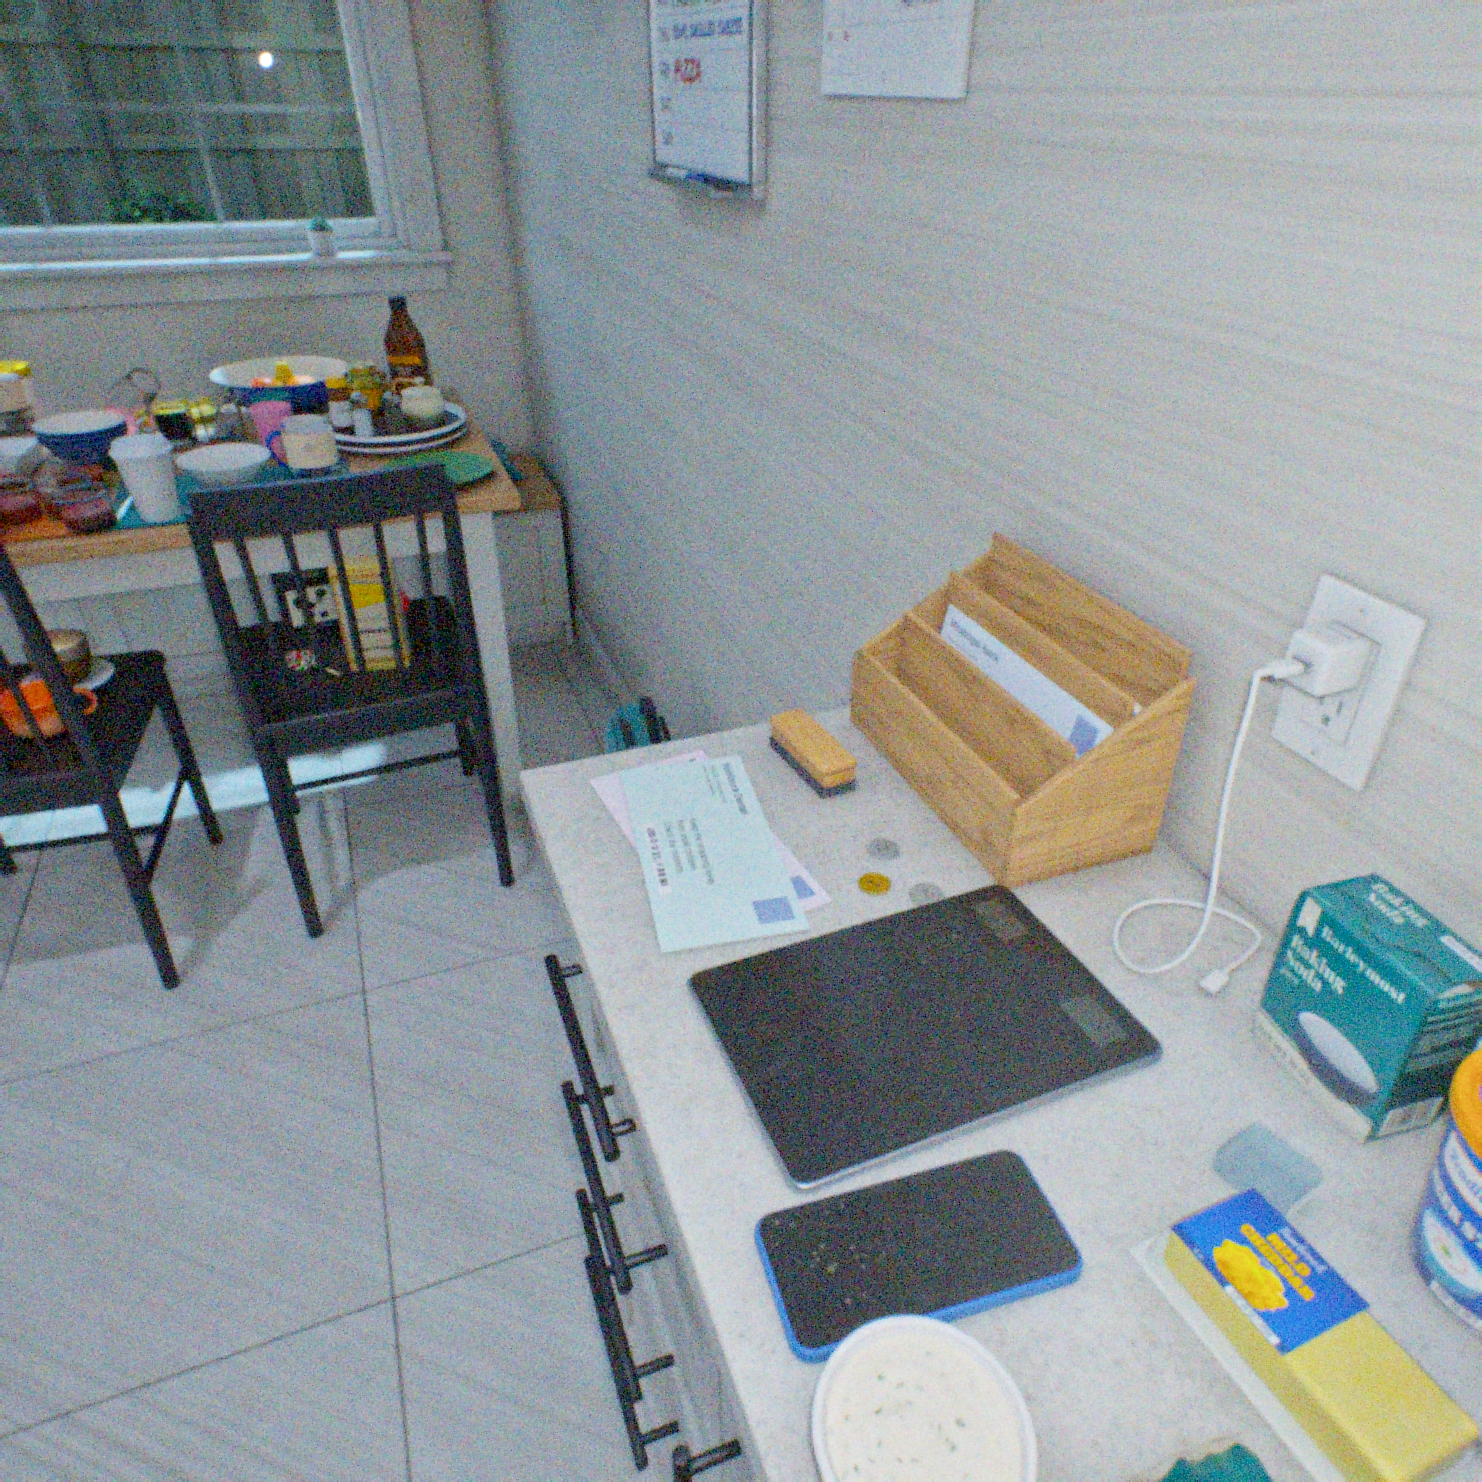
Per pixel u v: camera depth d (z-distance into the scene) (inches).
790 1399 18.77
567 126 83.18
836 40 41.57
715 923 28.97
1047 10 30.58
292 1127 65.97
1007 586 35.84
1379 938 22.14
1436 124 21.06
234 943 79.87
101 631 103.32
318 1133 65.59
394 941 79.97
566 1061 70.15
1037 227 32.64
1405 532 23.14
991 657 34.42
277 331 110.16
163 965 74.79
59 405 106.85
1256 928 28.99
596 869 31.16
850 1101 23.69
